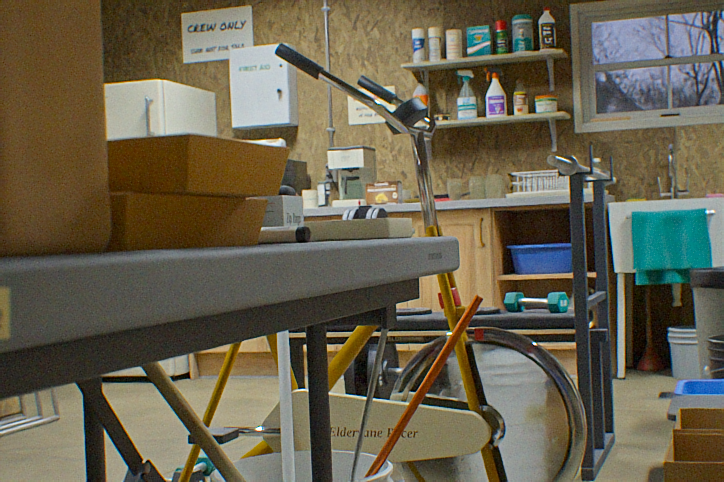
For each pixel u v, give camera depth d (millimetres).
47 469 3825
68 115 702
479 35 6125
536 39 6138
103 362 683
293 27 6586
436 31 6193
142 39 6901
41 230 667
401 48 6381
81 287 594
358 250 1034
